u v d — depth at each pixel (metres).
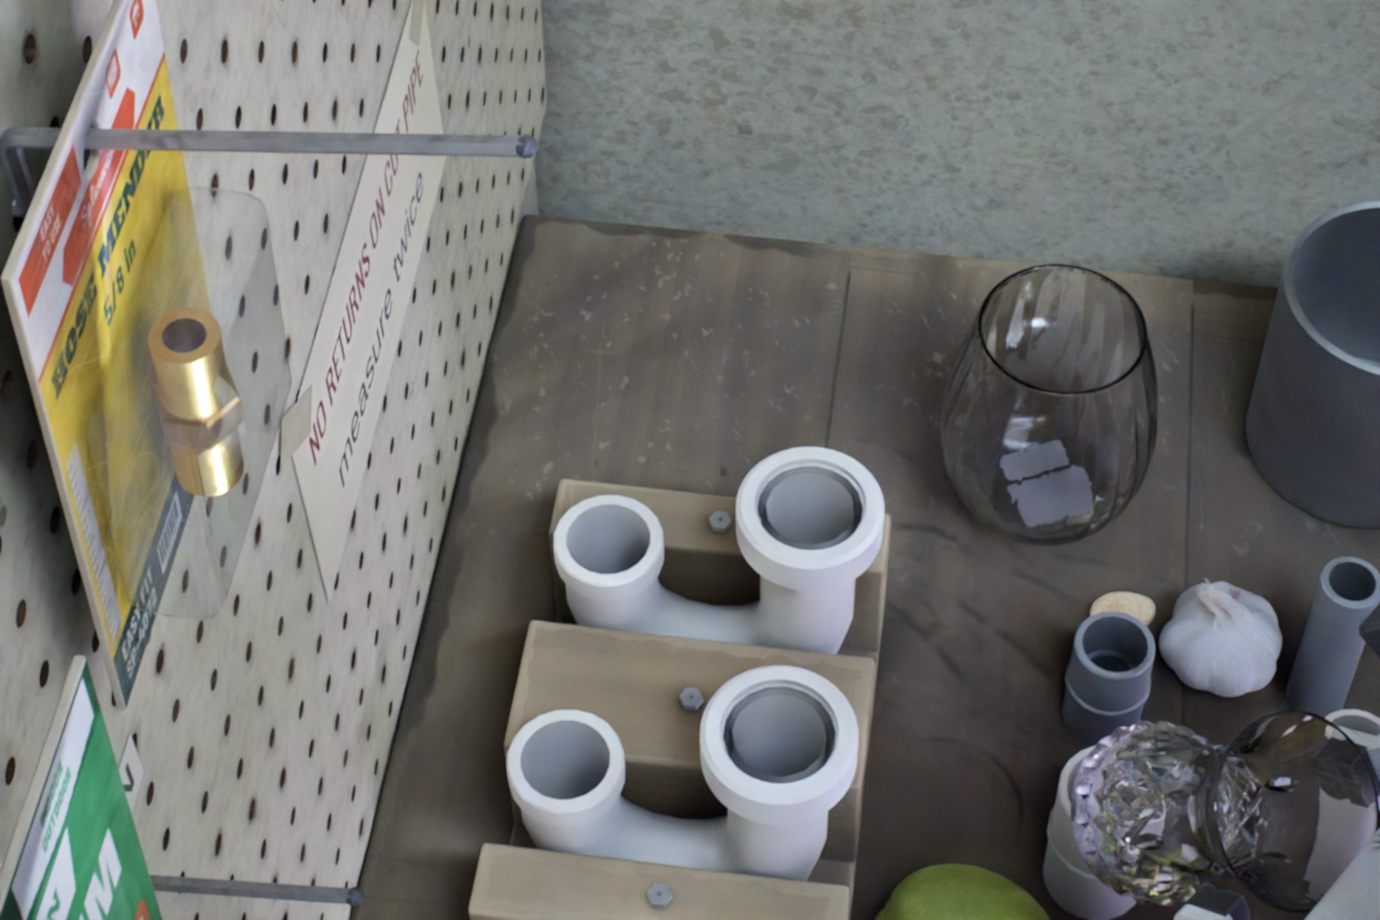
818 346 1.238
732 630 1.074
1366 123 1.241
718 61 1.268
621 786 0.978
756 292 1.260
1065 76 1.244
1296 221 1.299
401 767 1.094
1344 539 1.165
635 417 1.212
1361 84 1.222
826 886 0.976
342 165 0.844
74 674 0.433
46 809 0.424
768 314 1.251
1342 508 1.159
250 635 0.782
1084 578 1.153
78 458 0.553
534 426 1.209
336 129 0.826
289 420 0.800
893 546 1.164
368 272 0.888
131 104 0.559
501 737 1.103
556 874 0.980
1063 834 1.014
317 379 0.831
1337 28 1.197
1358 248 1.167
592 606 1.044
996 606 1.144
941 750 1.098
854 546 0.989
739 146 1.312
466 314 1.078
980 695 1.115
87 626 0.629
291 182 0.778
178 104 0.659
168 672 0.700
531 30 1.166
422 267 0.980
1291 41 1.207
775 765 0.991
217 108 0.694
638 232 1.285
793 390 1.221
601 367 1.231
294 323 0.798
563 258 1.275
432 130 0.971
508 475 1.191
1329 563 1.050
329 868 0.923
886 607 1.144
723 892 0.975
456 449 1.086
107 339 0.563
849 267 1.270
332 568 0.878
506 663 1.127
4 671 0.575
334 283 0.841
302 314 0.806
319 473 0.847
